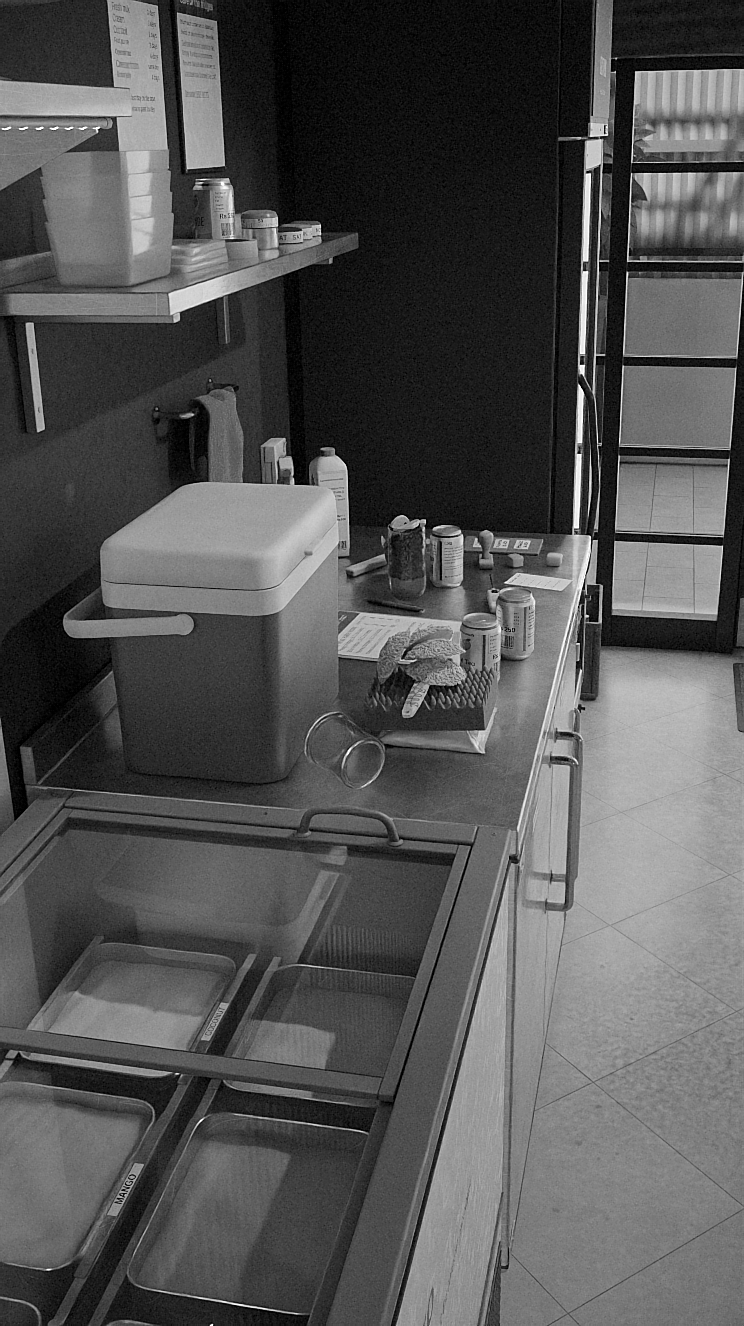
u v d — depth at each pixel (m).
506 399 2.932
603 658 4.668
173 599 1.763
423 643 1.958
